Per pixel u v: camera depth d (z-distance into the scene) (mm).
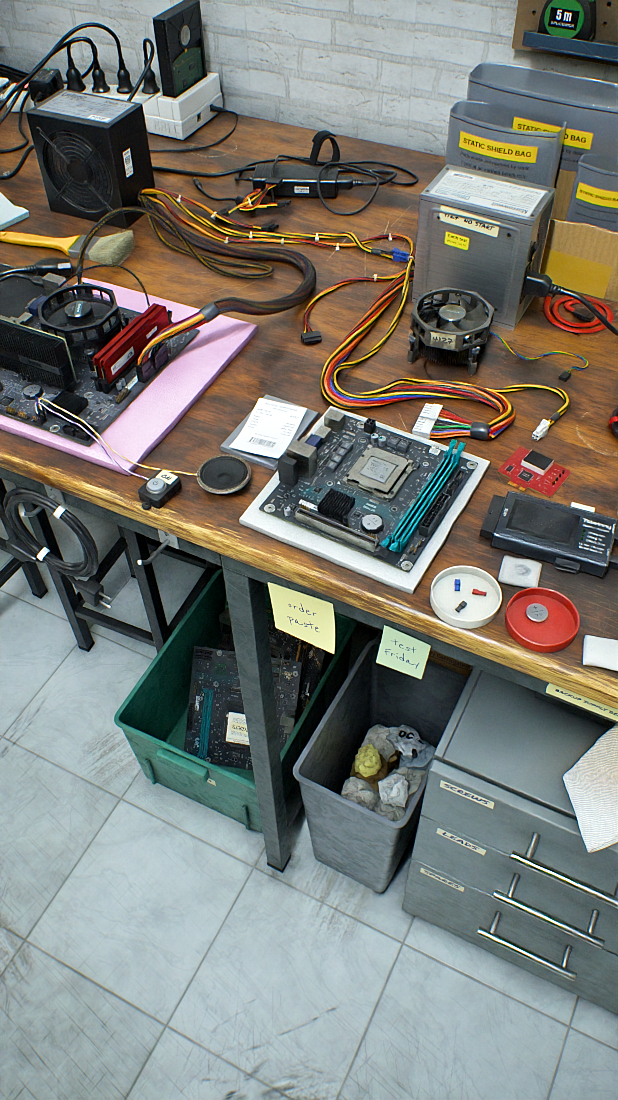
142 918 1537
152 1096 1357
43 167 1253
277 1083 1366
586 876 1080
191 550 931
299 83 1446
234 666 1693
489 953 1487
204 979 1469
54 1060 1392
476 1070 1372
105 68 1600
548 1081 1359
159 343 991
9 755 1751
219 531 878
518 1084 1357
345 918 1531
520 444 953
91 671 1878
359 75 1388
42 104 1209
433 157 1398
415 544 845
